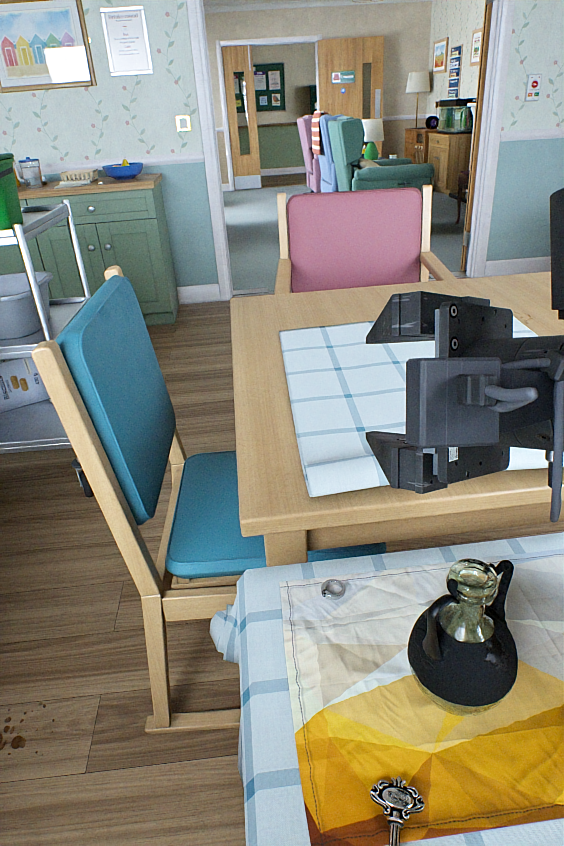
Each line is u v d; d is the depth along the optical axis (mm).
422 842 355
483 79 3527
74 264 3221
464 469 319
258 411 890
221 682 1289
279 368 1030
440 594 534
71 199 3041
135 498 921
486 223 3788
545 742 404
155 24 3070
